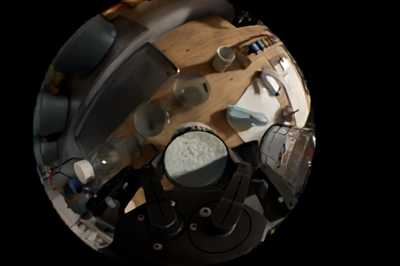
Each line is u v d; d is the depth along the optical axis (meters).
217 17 0.178
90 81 0.107
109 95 0.271
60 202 0.449
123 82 0.259
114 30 0.078
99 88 0.276
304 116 0.165
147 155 0.283
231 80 0.220
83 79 0.109
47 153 0.107
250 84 0.209
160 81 0.244
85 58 0.072
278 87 0.177
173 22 0.198
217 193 0.051
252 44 0.133
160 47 0.231
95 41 0.063
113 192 0.057
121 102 0.268
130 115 0.259
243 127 0.230
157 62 0.237
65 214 0.381
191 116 0.250
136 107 0.244
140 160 0.289
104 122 0.287
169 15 0.161
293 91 0.170
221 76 0.223
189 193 0.055
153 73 0.243
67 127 0.130
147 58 0.238
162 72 0.240
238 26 0.221
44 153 0.095
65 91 0.108
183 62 0.231
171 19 0.181
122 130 0.284
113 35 0.081
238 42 0.191
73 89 0.116
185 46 0.221
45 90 0.052
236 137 0.240
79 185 0.125
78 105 0.117
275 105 0.202
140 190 0.309
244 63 0.188
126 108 0.268
